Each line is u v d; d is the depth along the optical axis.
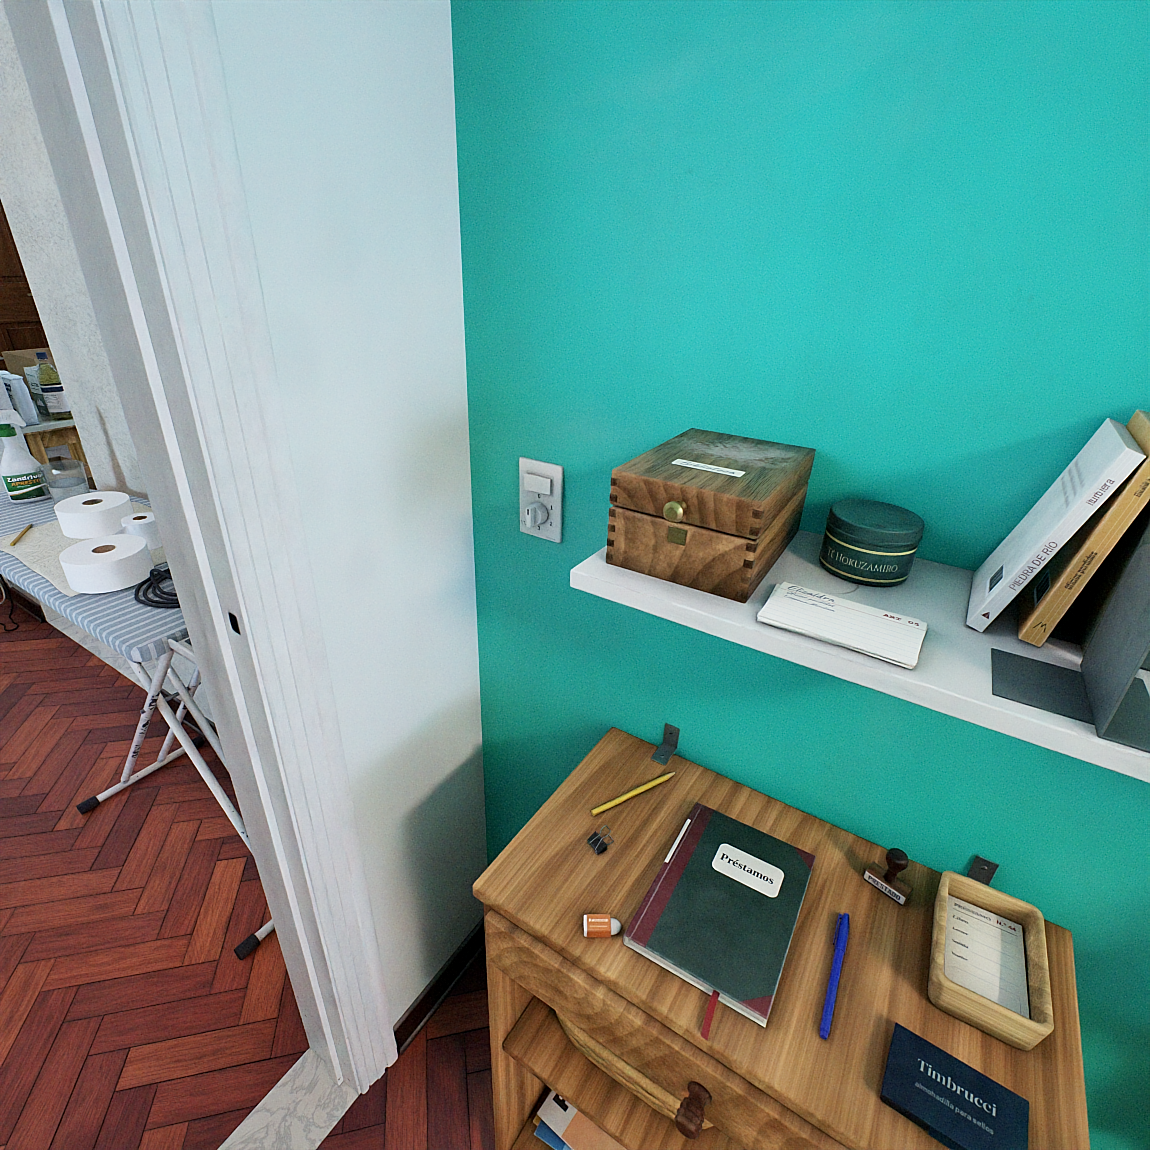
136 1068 1.241
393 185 0.732
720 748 0.922
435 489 0.932
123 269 0.569
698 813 0.834
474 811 1.295
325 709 0.845
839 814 0.852
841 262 0.614
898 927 0.719
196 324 0.588
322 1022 1.126
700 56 0.614
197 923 1.507
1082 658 0.510
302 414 0.713
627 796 0.870
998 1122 0.546
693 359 0.729
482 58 0.733
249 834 0.992
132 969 1.408
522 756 1.191
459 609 1.063
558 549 0.950
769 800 0.881
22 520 1.446
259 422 0.663
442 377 0.882
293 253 0.653
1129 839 0.666
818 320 0.644
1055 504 0.523
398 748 1.026
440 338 0.859
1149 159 0.480
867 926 0.719
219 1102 1.197
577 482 0.885
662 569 0.602
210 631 0.753
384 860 1.077
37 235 1.464
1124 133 0.482
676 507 0.547
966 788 0.742
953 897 0.730
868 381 0.640
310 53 0.613
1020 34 0.492
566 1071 0.879
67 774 1.907
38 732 2.062
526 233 0.785
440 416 0.900
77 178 0.570
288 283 0.657
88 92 0.514
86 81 0.510
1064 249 0.524
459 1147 1.150
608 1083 0.868
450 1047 1.293
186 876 1.617
